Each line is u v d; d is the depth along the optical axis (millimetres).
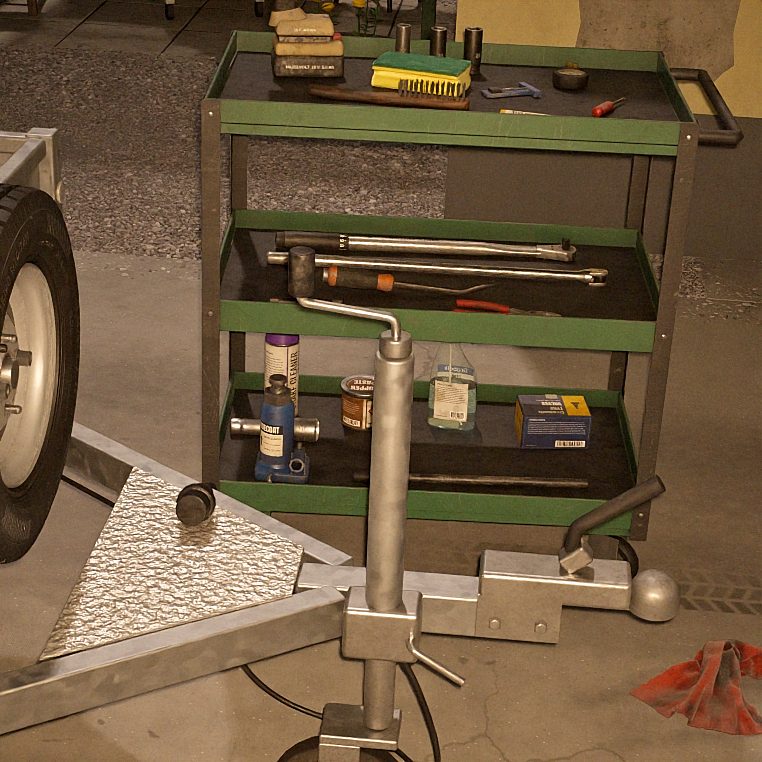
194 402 3603
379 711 2195
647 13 4283
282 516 3176
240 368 3299
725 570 3068
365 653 2144
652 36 4307
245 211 3151
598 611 2924
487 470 3042
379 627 2125
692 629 2886
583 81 2867
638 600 2153
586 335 2754
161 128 5423
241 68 2908
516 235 3158
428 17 6155
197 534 2284
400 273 2984
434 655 2781
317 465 3031
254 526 2310
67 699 1998
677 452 3489
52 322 2248
